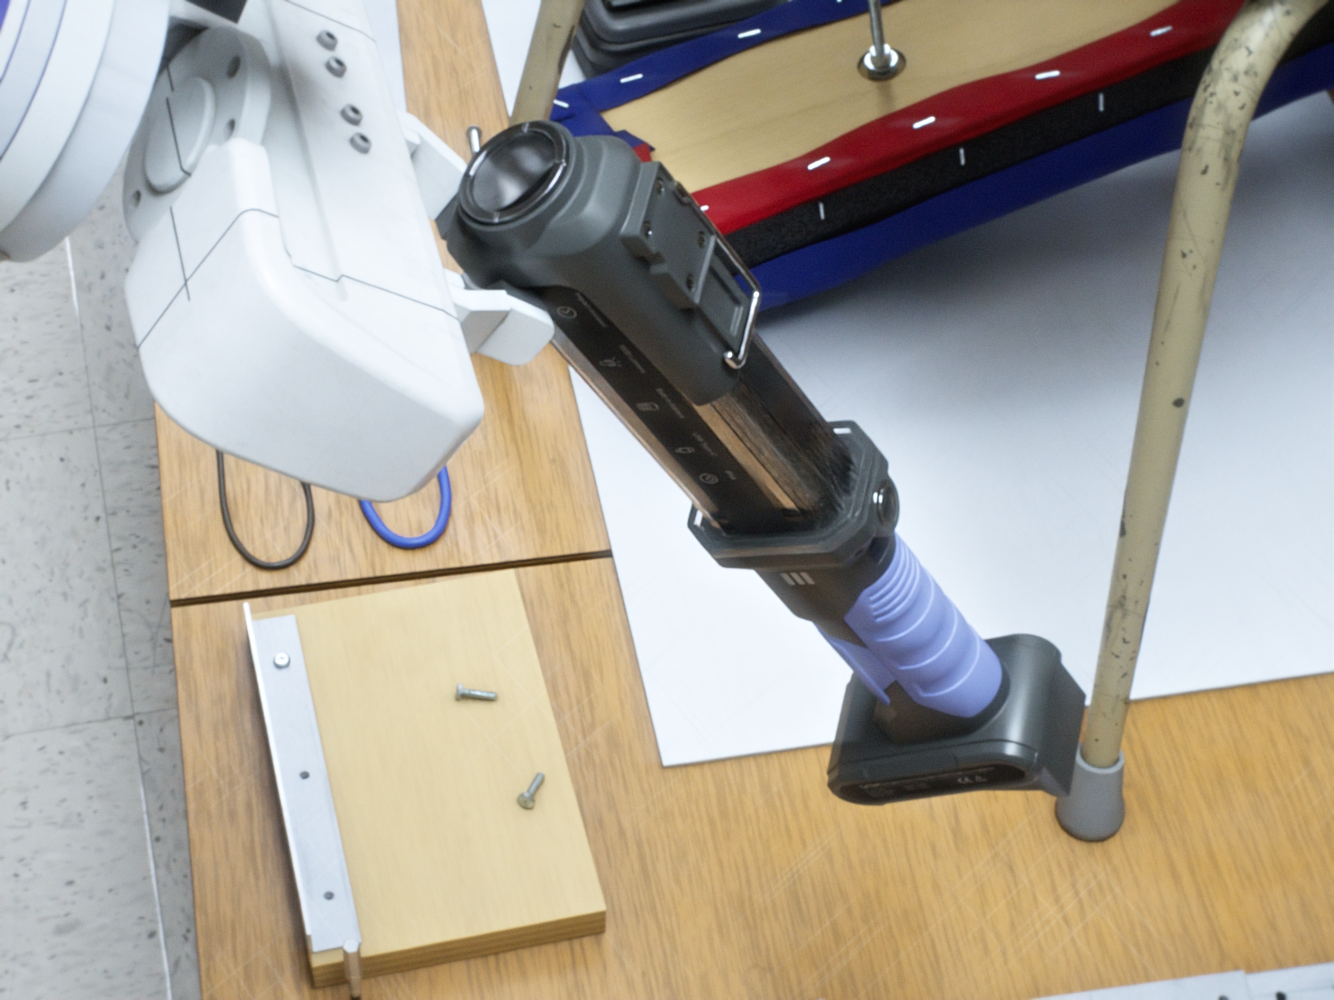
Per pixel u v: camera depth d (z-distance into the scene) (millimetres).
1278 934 1207
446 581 1295
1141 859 1229
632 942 1196
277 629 1273
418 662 1265
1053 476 1367
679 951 1193
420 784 1222
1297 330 1436
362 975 1177
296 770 1223
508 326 764
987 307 1440
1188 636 1306
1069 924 1207
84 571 2249
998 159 1369
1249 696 1288
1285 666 1296
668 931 1199
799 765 1257
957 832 1236
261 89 709
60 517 2285
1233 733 1275
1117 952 1199
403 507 1348
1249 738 1273
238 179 678
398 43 1561
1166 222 1484
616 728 1267
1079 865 1227
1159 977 1191
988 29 1393
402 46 1564
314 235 705
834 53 1401
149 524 2282
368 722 1243
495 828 1208
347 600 1287
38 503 2294
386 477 694
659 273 759
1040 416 1393
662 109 1397
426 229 739
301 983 1178
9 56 647
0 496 2297
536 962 1188
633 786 1247
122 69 666
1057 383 1407
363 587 1316
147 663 2192
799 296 1392
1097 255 1467
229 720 1265
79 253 2480
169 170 723
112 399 2369
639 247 750
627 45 1516
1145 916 1211
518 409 1391
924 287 1448
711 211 1344
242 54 715
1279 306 1446
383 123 764
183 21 736
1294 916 1213
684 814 1238
